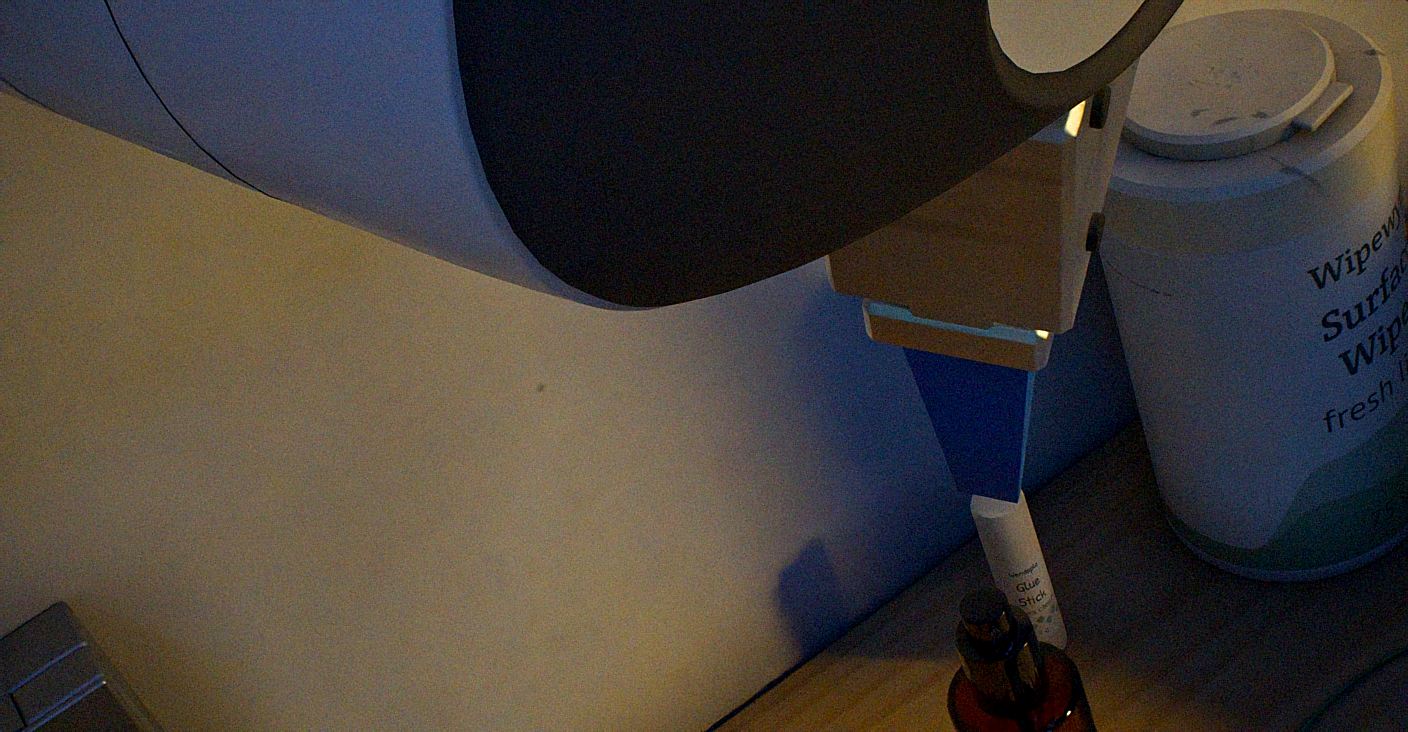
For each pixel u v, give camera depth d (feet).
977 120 0.417
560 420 2.261
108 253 1.897
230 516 2.088
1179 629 2.454
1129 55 0.465
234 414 2.040
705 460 2.400
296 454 2.098
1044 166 0.870
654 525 2.401
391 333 2.097
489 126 0.363
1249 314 2.176
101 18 0.393
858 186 0.417
